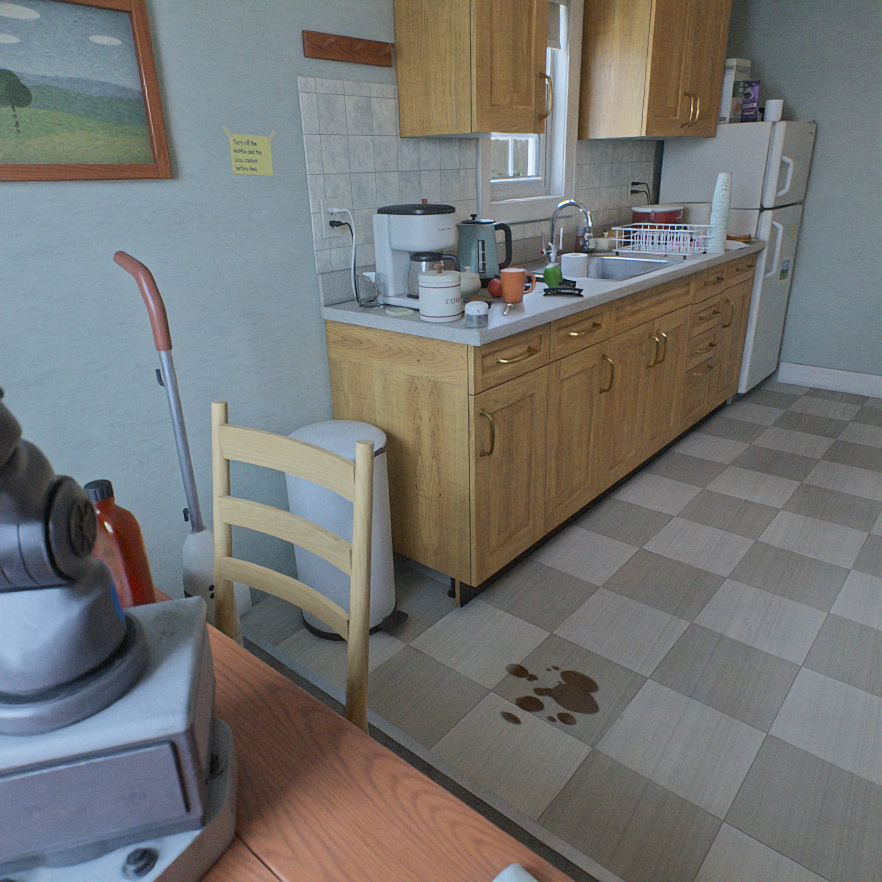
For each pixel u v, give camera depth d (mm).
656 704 1760
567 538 2541
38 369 1557
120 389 1711
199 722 572
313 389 2195
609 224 3421
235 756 687
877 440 3328
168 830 571
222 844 607
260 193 1892
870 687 1799
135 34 1540
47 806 524
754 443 3333
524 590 2240
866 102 3543
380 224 2021
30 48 1407
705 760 1594
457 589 2136
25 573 492
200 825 578
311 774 687
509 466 2077
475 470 1937
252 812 649
